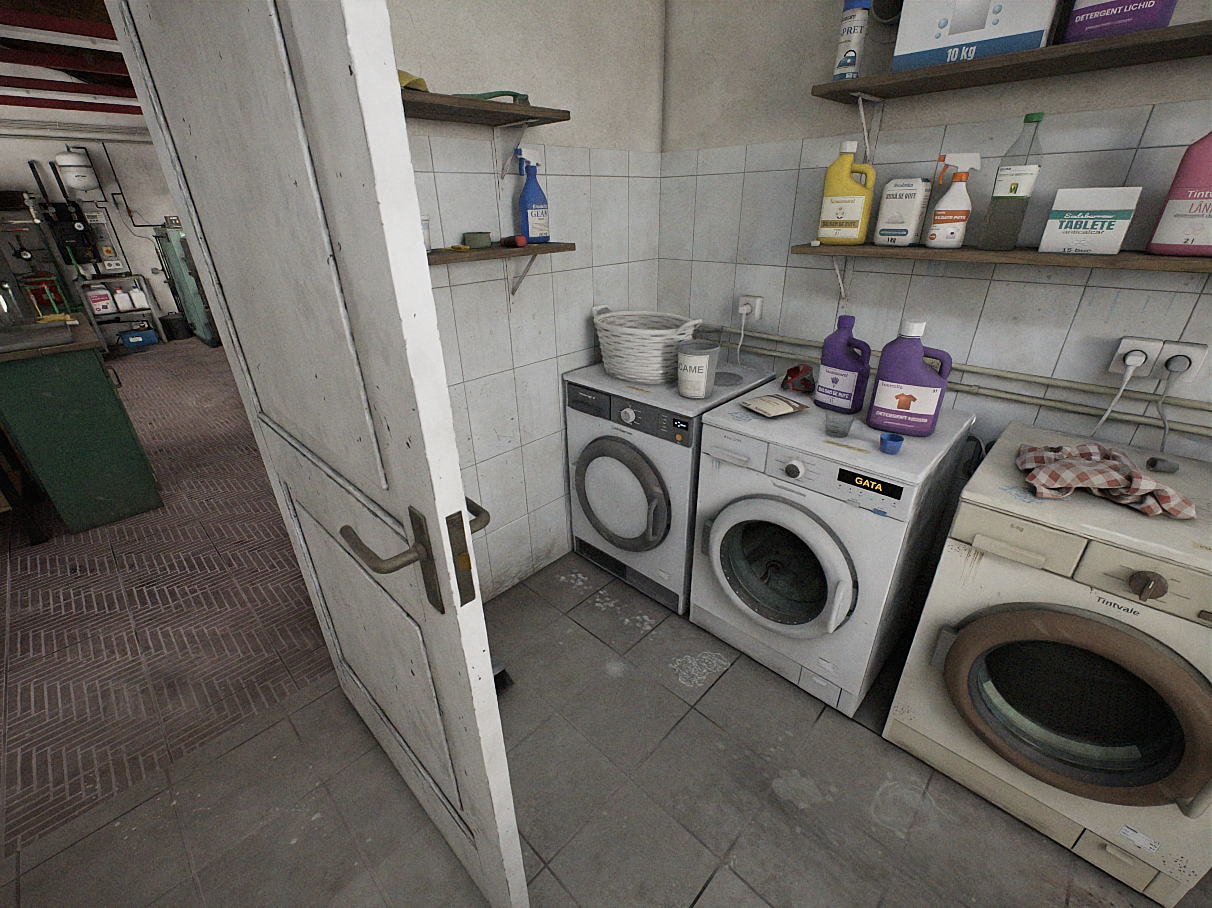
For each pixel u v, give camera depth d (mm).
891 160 1520
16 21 2718
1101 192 1128
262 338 943
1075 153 1258
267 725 1599
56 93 4159
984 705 1232
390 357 563
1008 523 1090
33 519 2495
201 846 1298
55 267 5796
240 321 1020
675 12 1816
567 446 2146
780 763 1458
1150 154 1177
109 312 5953
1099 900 1161
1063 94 1240
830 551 1369
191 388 4685
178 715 1638
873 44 1460
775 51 1638
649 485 1769
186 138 860
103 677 1778
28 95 4071
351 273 562
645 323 2015
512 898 1012
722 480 1598
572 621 1971
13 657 1868
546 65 1579
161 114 931
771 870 1226
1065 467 1081
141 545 2482
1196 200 1058
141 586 2209
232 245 878
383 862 1258
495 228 1618
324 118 489
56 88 4154
